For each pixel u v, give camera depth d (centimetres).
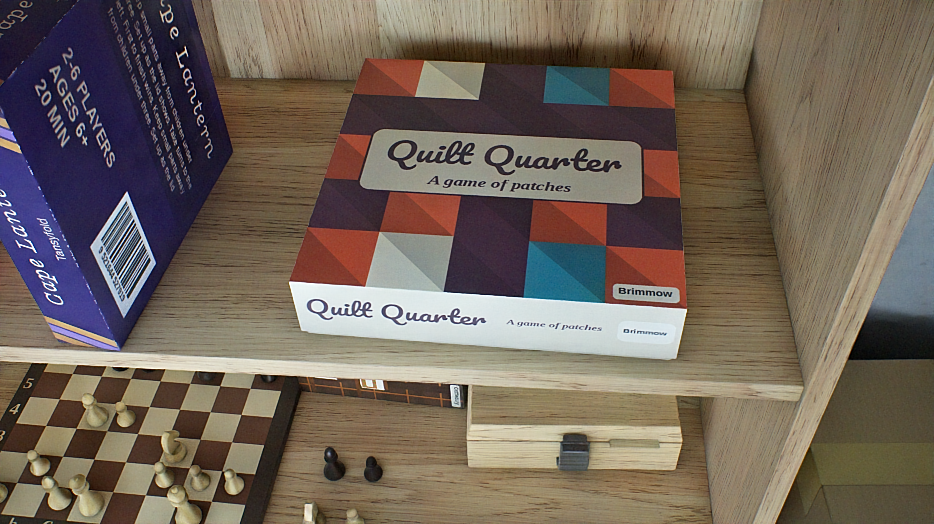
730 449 85.9
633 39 83.6
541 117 74.8
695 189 77.0
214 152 78.5
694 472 96.7
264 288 70.9
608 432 92.7
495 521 93.6
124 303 66.7
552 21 83.0
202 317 69.0
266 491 95.5
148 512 94.2
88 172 60.3
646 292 61.4
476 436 93.7
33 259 60.8
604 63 85.7
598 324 62.4
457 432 101.1
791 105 69.2
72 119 57.9
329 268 63.9
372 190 69.3
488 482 96.7
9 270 73.1
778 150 72.6
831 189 58.8
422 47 86.2
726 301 68.4
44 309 64.9
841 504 90.4
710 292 69.1
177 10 69.4
